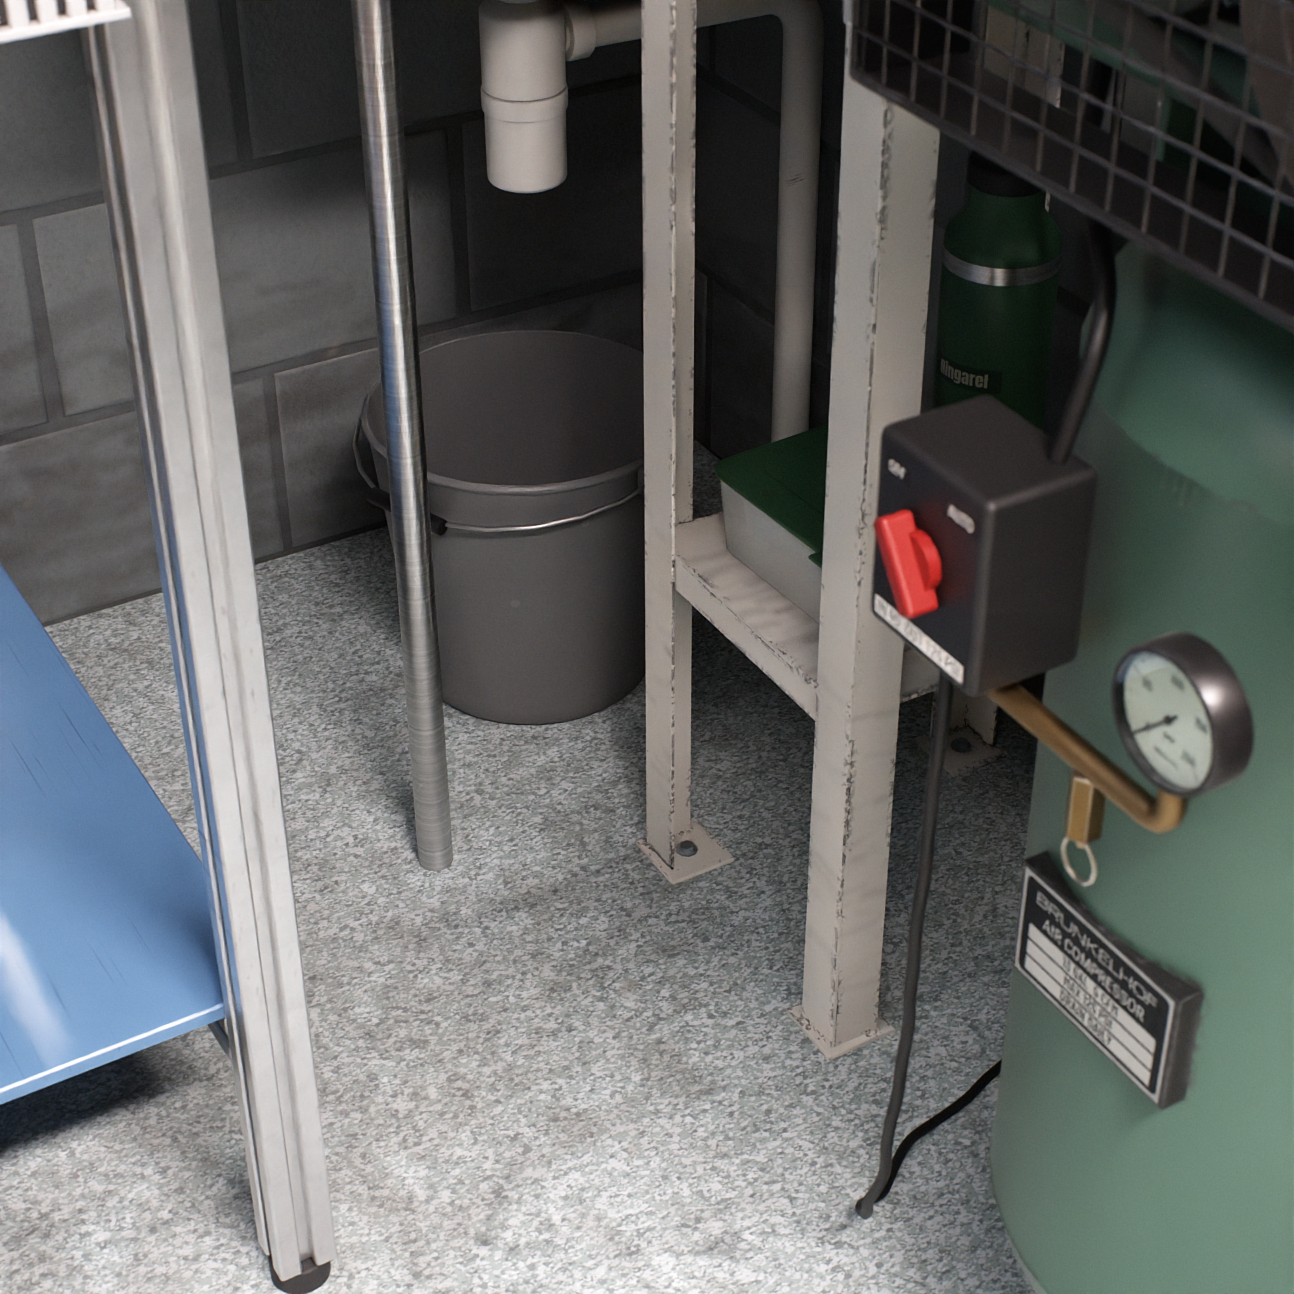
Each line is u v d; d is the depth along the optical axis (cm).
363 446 223.3
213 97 197.7
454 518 188.7
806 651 159.3
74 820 155.7
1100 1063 114.2
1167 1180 113.8
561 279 225.2
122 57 104.1
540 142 181.5
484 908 183.1
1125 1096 113.4
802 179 198.3
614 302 229.9
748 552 169.6
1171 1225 115.1
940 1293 151.9
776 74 208.0
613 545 192.1
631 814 192.6
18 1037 139.0
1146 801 96.9
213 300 112.5
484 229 217.9
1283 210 99.9
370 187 153.8
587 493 187.0
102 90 107.0
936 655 102.3
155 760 199.0
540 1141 163.0
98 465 209.8
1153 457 96.6
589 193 221.9
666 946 179.4
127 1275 153.6
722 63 215.7
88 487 210.4
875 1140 162.9
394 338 159.6
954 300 166.0
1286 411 92.0
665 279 157.5
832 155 204.2
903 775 196.6
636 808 193.2
